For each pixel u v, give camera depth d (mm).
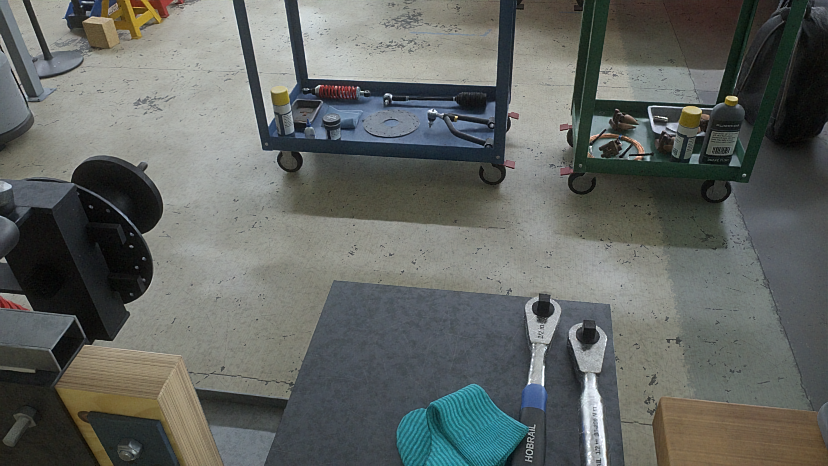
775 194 2388
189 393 544
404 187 2502
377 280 2103
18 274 851
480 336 747
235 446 1179
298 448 641
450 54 3433
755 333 1874
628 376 1772
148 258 882
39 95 3219
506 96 2201
